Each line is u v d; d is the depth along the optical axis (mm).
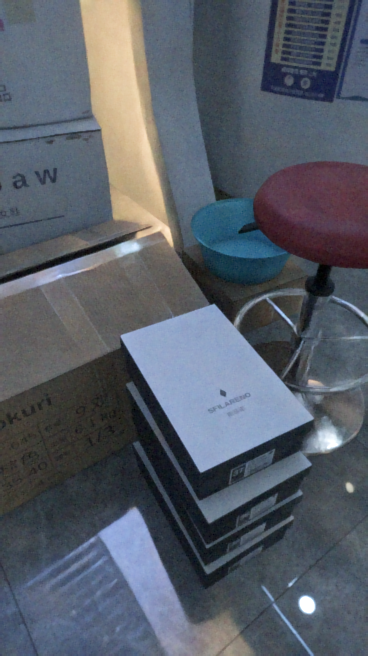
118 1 1486
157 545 918
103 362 858
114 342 861
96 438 992
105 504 979
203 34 1606
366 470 1042
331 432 1095
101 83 1786
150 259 965
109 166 2024
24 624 818
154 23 1341
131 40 1396
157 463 858
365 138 1480
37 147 1100
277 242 772
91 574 878
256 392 723
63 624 818
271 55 1446
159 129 1480
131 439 1077
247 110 1601
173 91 1468
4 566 888
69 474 1013
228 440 658
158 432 778
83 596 851
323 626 819
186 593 855
